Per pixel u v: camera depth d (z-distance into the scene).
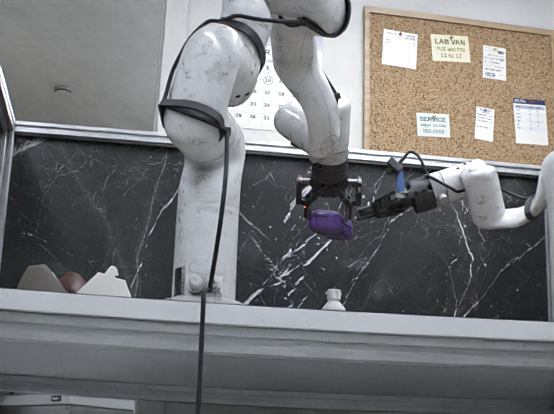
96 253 2.454
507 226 2.018
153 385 2.341
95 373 2.151
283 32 1.717
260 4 1.529
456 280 2.585
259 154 2.590
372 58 2.812
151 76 5.673
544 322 1.440
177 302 1.363
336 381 2.105
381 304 2.535
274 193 2.570
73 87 5.868
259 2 1.529
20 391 2.288
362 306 2.525
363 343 1.400
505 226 2.020
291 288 2.509
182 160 2.554
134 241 2.478
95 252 2.454
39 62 5.514
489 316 2.572
